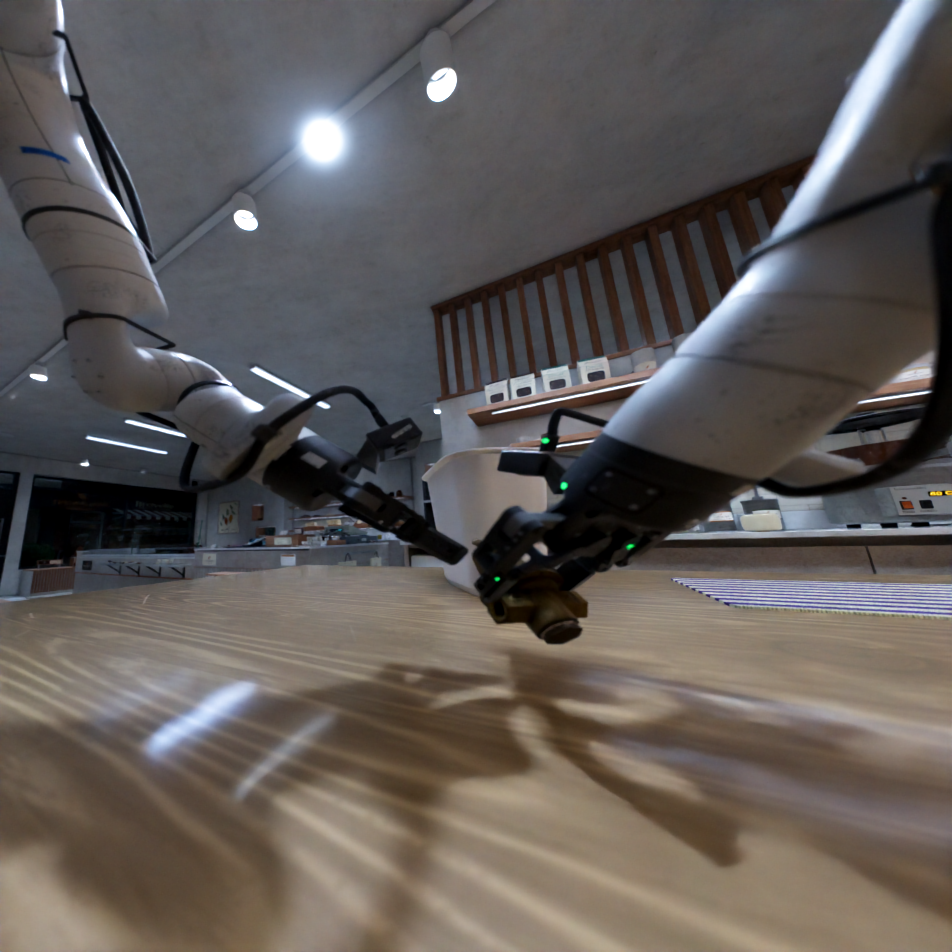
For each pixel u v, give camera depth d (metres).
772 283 0.114
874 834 0.103
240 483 7.337
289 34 0.979
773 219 1.407
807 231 0.106
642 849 0.101
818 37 1.018
